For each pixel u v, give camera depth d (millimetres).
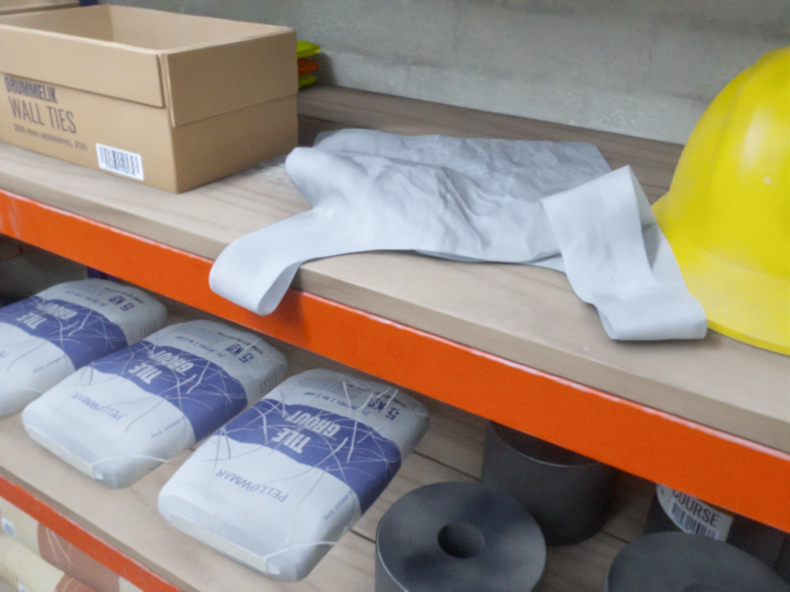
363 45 908
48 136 641
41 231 613
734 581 562
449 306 426
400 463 848
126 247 557
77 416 855
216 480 765
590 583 740
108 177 607
